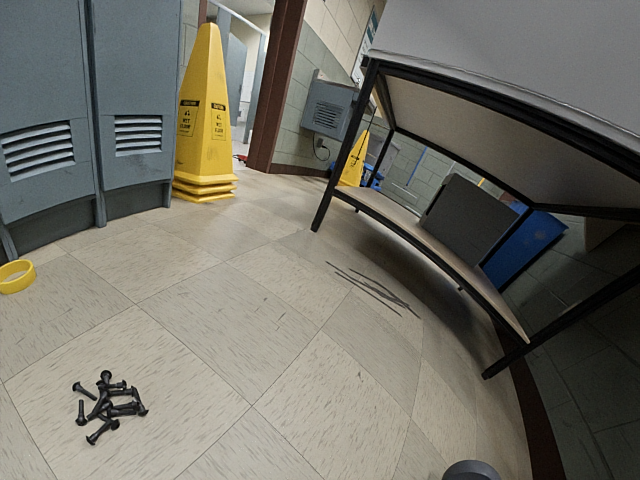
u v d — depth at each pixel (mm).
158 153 572
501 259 522
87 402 385
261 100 957
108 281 542
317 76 705
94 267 575
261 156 1313
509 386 394
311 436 349
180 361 424
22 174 425
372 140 1481
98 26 198
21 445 347
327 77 722
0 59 185
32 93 278
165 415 373
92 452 344
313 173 1734
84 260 594
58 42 202
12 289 522
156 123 491
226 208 827
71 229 669
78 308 495
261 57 1568
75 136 415
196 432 359
